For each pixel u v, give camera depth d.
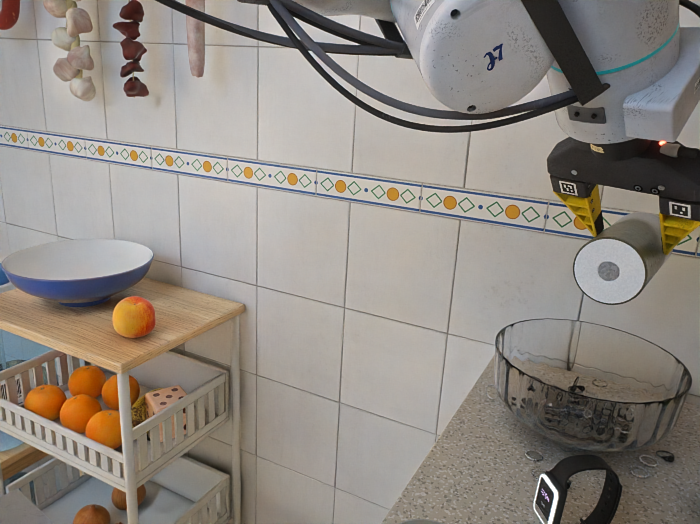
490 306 0.940
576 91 0.422
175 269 1.255
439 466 0.645
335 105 0.981
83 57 1.141
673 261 0.800
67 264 1.215
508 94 0.424
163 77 1.140
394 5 0.468
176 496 1.371
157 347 0.971
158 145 1.190
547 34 0.391
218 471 1.300
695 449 0.703
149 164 1.213
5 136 1.414
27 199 1.436
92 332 1.009
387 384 1.071
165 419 1.063
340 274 1.060
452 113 0.447
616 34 0.399
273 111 1.041
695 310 0.802
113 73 1.199
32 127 1.361
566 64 0.407
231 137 1.099
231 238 1.160
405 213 0.970
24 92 1.343
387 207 0.983
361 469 1.150
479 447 0.683
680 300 0.807
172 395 1.166
